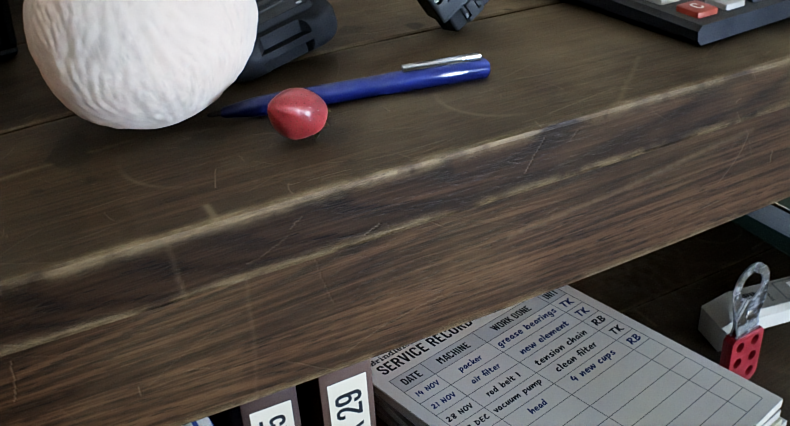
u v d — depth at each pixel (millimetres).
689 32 477
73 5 352
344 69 474
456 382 734
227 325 418
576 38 499
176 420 427
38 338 328
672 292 910
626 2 511
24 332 325
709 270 938
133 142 411
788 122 554
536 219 483
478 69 446
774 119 546
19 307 320
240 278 360
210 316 412
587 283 932
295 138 392
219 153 395
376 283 449
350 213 372
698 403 693
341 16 552
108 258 329
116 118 384
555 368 742
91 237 339
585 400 706
